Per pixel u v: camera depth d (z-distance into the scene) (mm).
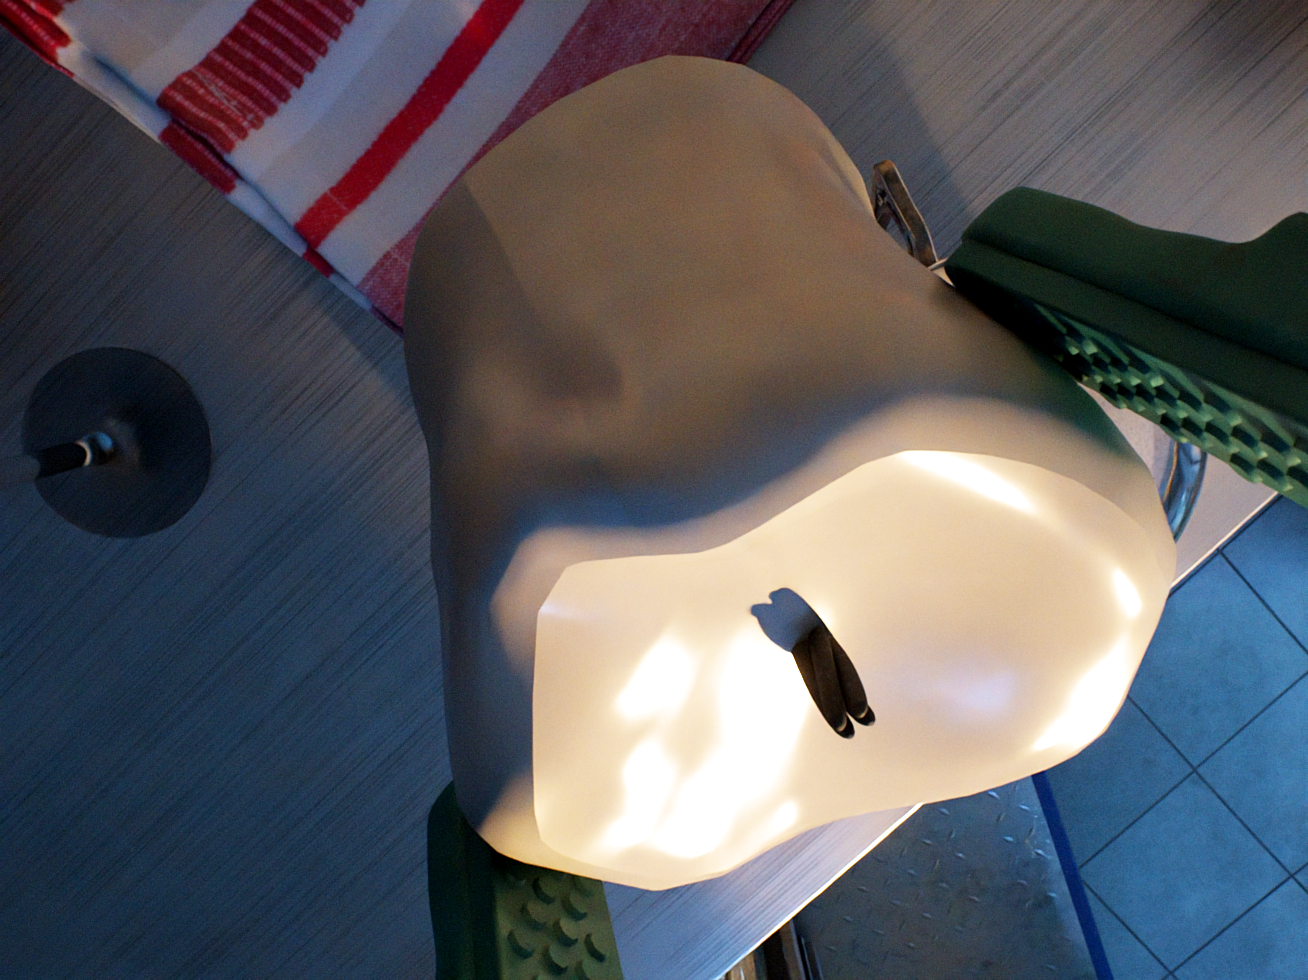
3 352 302
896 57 288
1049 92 289
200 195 295
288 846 324
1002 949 1127
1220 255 74
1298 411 62
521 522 82
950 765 110
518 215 113
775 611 94
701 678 96
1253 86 288
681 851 106
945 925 1123
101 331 301
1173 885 1288
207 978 331
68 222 297
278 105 281
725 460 75
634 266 95
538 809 87
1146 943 1300
